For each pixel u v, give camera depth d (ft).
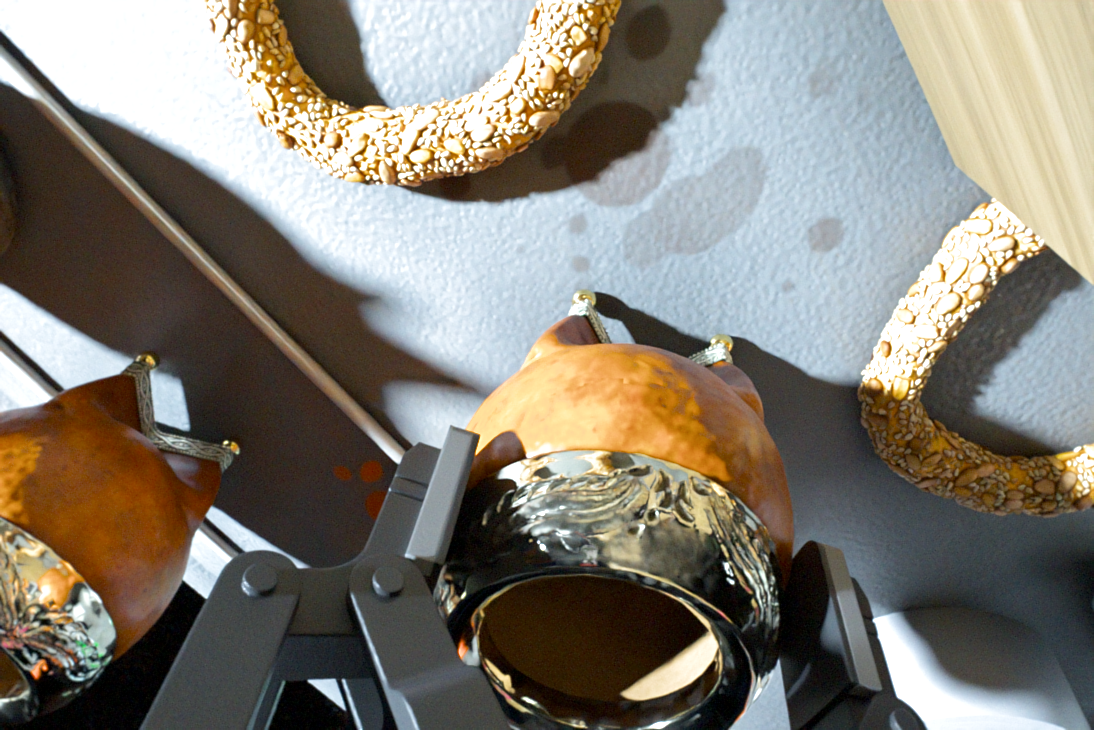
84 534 0.644
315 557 1.027
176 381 0.880
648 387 0.501
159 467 0.755
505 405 0.529
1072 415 0.731
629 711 0.533
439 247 0.730
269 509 0.985
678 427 0.479
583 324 0.673
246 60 0.594
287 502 0.971
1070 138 0.341
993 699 0.793
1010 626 0.891
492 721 0.303
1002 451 0.768
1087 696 0.971
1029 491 0.728
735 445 0.492
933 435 0.720
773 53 0.588
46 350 0.884
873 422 0.715
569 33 0.550
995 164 0.478
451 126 0.606
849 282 0.688
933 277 0.632
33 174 0.746
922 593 0.901
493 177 0.681
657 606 0.661
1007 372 0.716
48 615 0.605
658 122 0.632
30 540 0.611
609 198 0.675
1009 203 0.494
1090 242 0.371
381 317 0.786
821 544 0.506
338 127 0.618
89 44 0.660
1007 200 0.496
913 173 0.624
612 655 0.616
